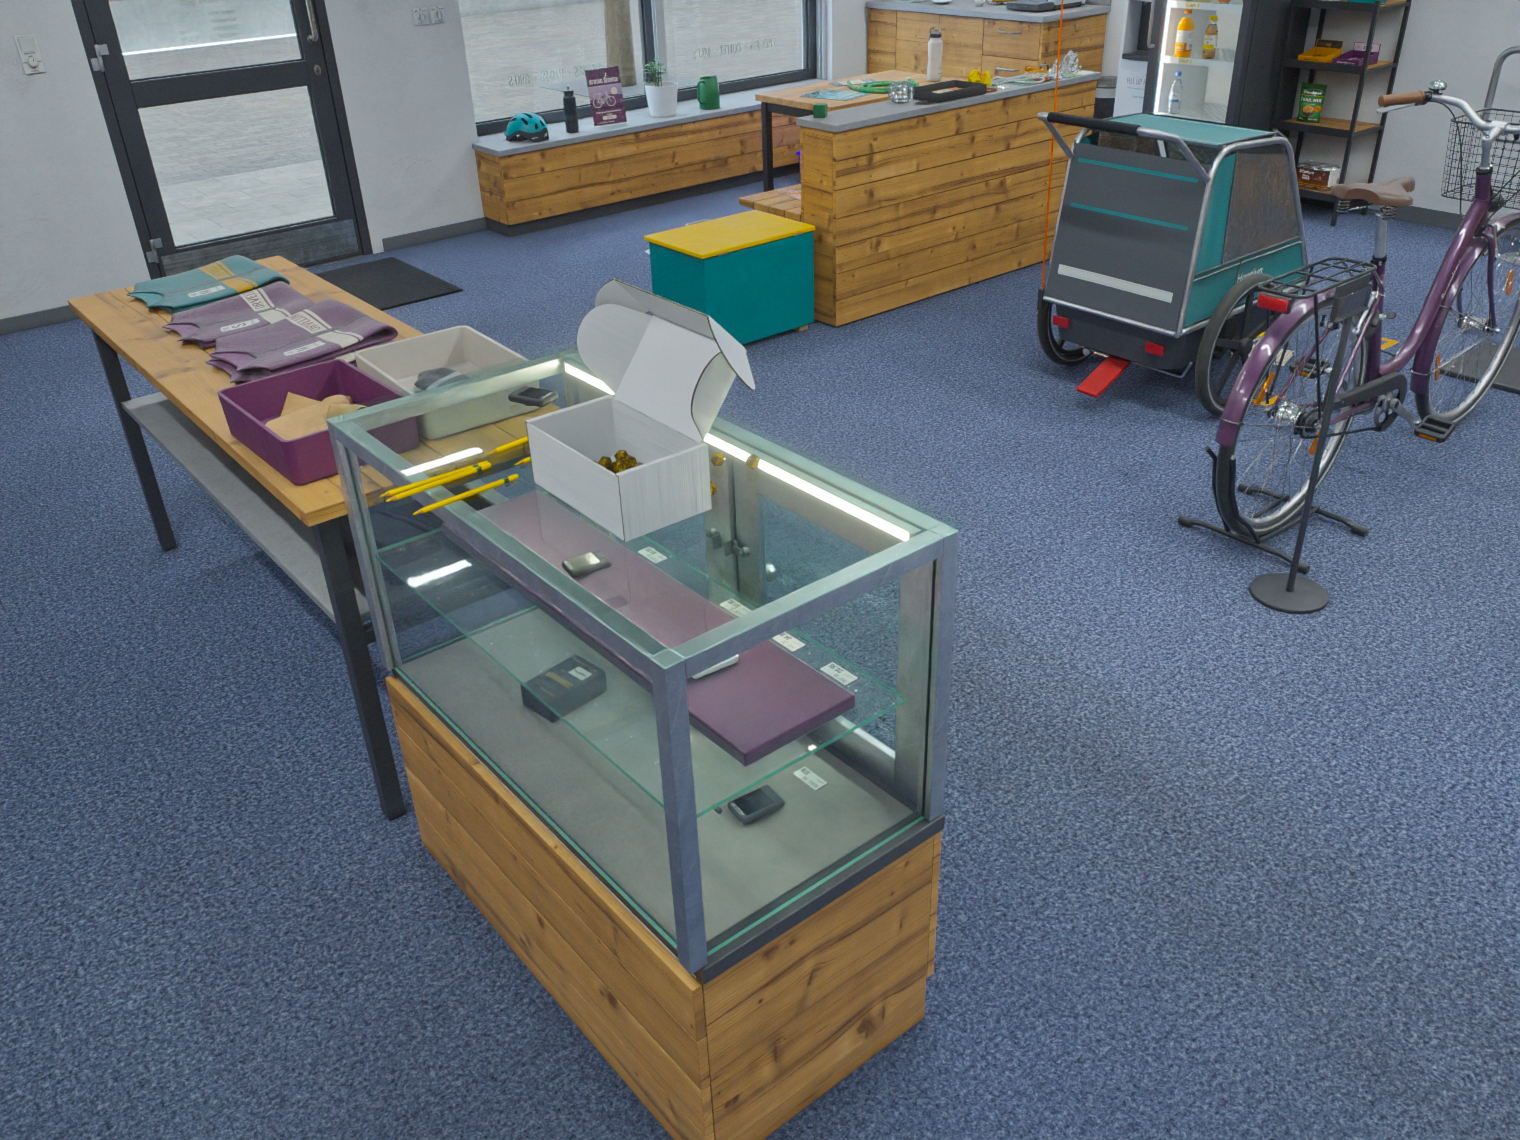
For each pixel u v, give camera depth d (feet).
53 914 8.052
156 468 14.059
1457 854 8.085
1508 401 14.380
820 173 16.502
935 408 14.783
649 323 6.041
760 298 16.537
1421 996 7.114
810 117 16.455
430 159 21.562
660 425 5.808
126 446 14.632
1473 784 8.668
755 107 24.317
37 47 17.341
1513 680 9.703
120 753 9.508
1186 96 22.530
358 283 19.985
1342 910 7.700
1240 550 11.607
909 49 25.818
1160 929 7.617
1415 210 20.922
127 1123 6.683
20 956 7.748
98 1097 6.832
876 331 17.206
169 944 7.792
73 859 8.498
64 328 18.560
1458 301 13.123
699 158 23.980
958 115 17.297
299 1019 7.248
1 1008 7.395
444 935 7.777
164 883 8.265
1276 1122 6.451
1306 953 7.415
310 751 9.448
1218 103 22.709
